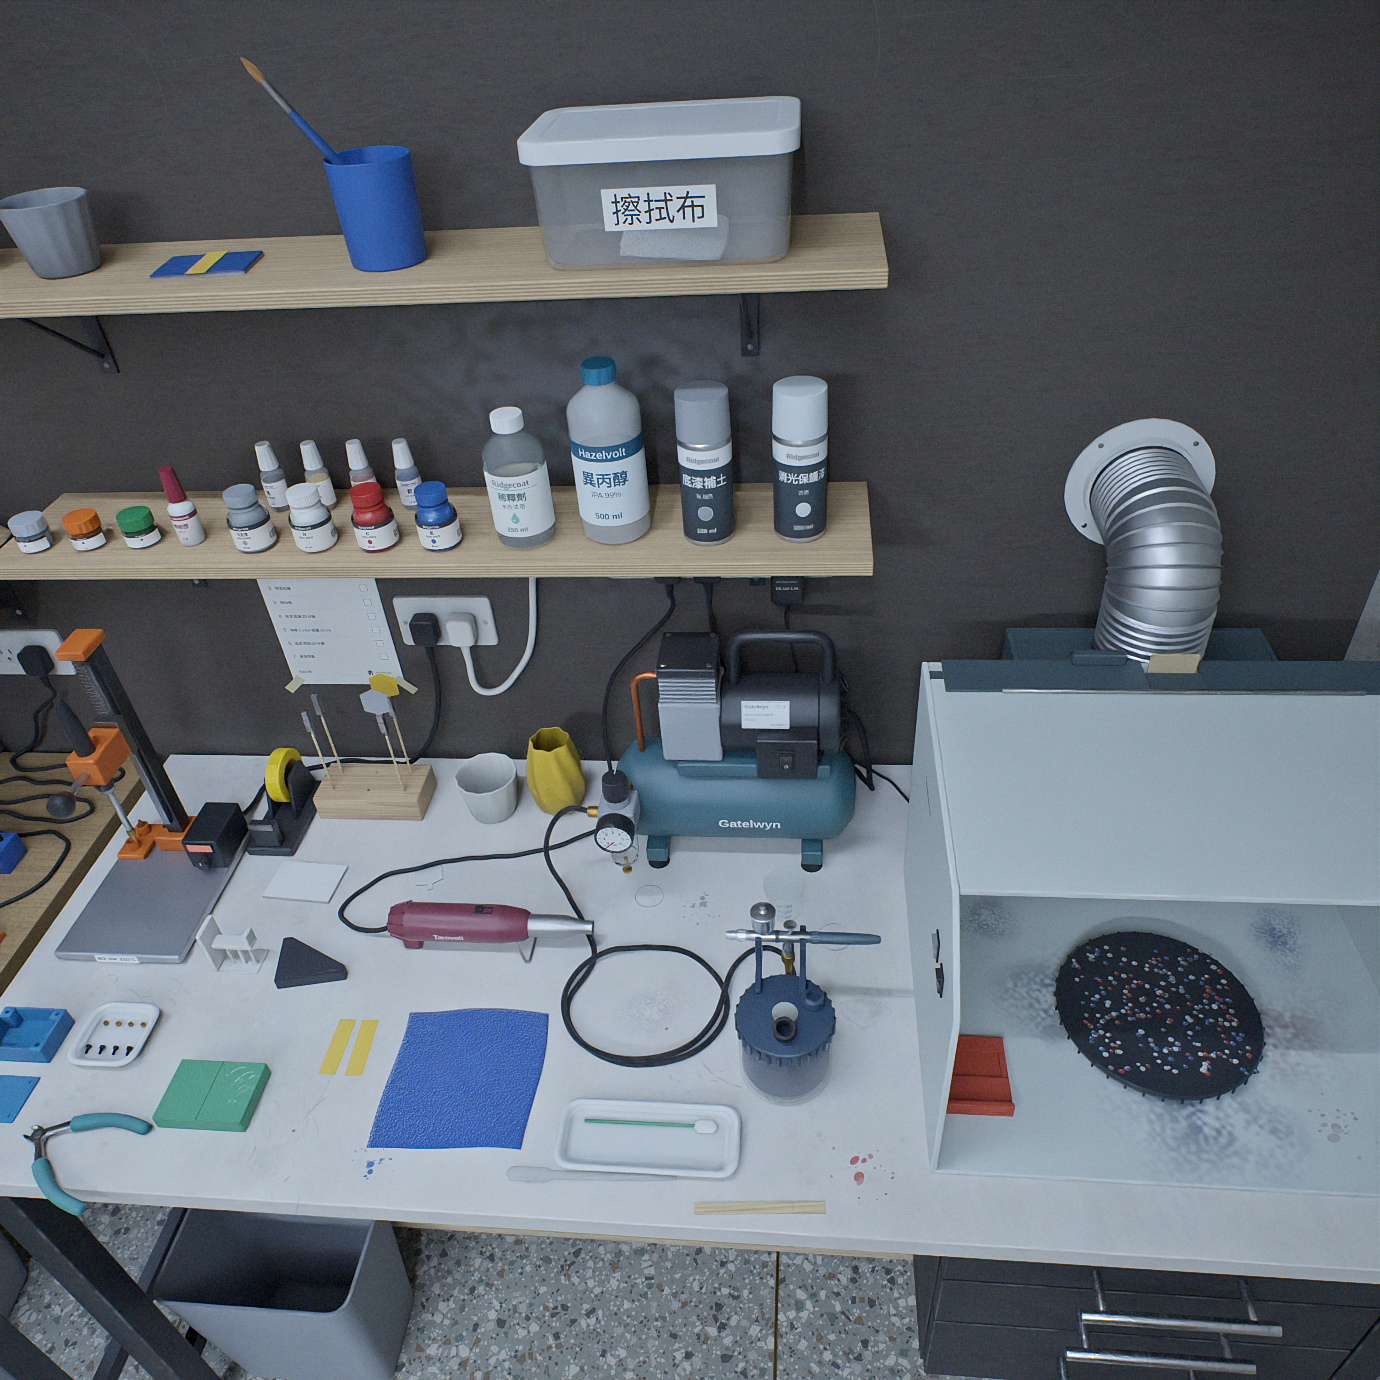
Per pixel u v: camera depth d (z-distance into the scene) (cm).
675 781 119.7
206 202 101.5
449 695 137.7
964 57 88.6
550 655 132.1
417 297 88.6
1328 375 102.1
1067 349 102.8
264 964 118.0
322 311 107.2
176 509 108.6
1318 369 101.9
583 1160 97.5
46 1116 105.0
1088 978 106.7
